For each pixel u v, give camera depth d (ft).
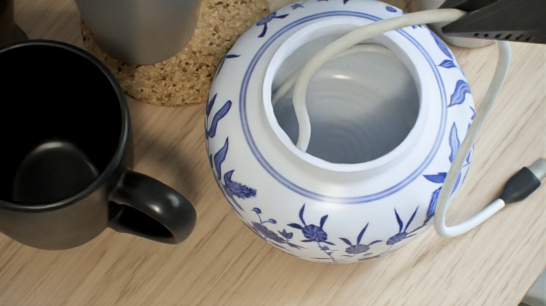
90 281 2.576
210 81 2.676
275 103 2.639
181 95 2.666
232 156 2.383
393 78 2.648
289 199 2.351
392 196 2.351
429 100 2.388
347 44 1.951
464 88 2.434
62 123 2.589
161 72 2.680
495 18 1.896
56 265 2.584
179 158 2.649
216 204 2.624
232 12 2.719
